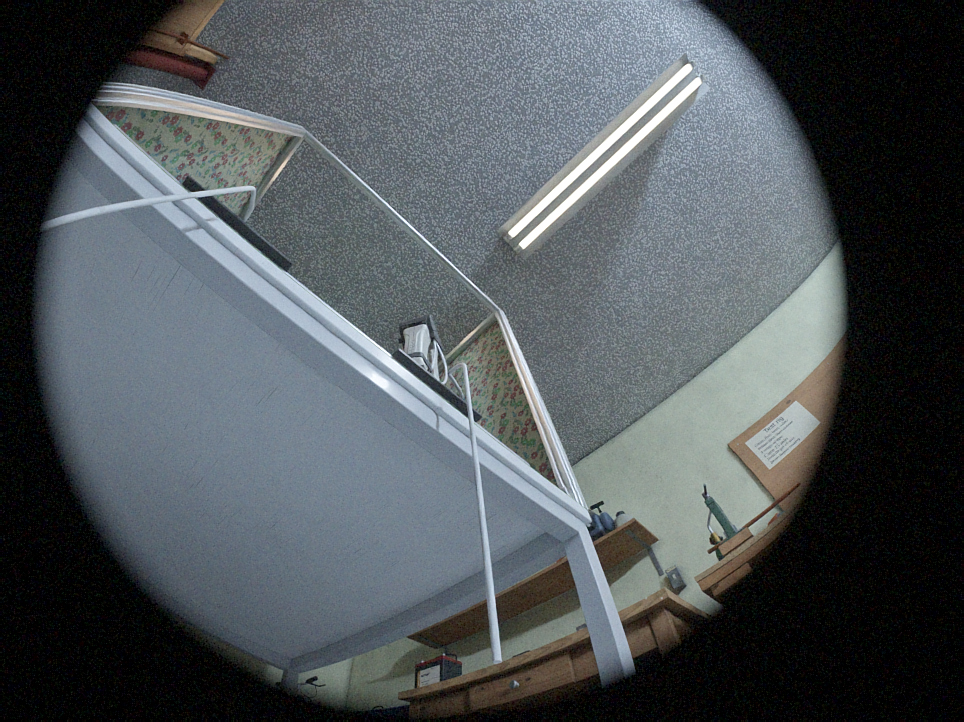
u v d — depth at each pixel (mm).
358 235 1818
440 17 1442
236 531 664
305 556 687
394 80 1546
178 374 521
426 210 1769
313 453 575
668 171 1677
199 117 777
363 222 1793
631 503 1898
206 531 669
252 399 535
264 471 594
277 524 649
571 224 1788
